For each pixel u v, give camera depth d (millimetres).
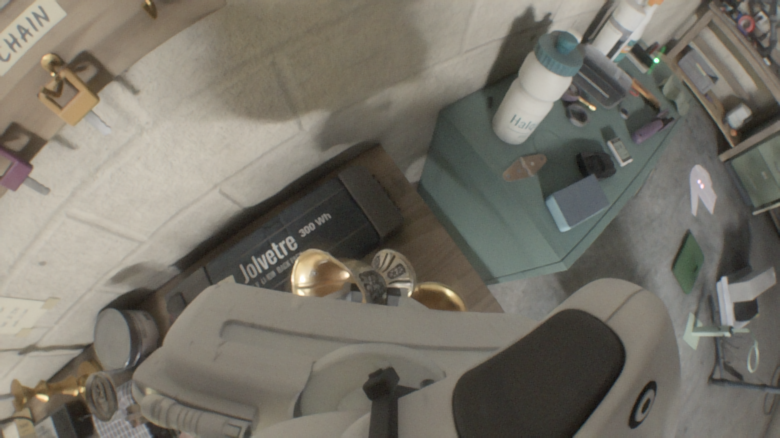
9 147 79
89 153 146
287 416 85
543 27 417
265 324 116
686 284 1255
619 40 448
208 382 81
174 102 176
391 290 197
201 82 180
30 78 70
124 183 194
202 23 142
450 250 409
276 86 236
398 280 252
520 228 469
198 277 328
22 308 161
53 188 134
